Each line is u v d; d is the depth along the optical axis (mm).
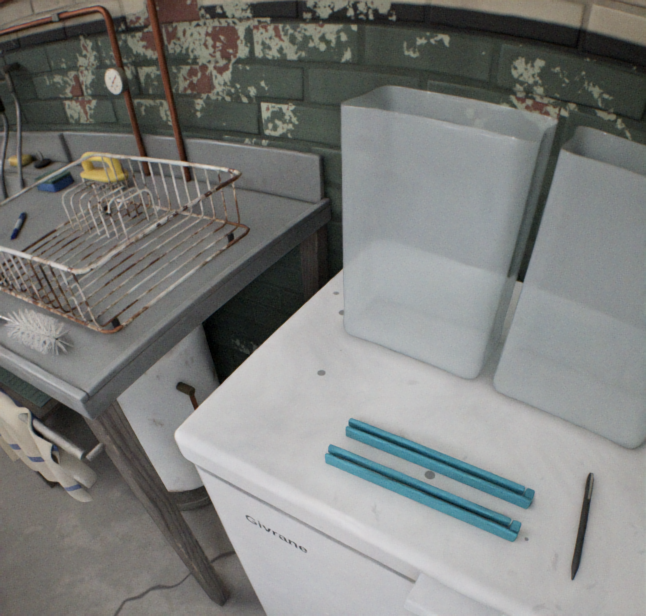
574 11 443
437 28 549
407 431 555
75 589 1353
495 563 460
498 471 521
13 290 774
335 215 910
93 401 610
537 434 549
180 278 753
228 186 960
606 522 481
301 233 851
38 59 904
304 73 700
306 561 659
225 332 1425
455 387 594
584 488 505
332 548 568
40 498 1540
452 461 511
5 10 806
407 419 566
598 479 511
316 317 678
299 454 541
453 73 592
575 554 454
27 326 649
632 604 428
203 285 737
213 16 670
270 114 792
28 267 818
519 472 519
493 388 592
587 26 451
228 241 809
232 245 806
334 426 562
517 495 484
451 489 509
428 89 629
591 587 441
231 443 552
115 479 1575
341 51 640
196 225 859
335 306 692
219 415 577
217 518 1482
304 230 855
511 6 477
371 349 636
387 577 545
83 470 860
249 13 643
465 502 482
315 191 867
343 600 706
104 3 717
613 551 461
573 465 523
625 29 428
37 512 1508
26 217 961
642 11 401
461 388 592
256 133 841
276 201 903
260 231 831
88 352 657
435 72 603
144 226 828
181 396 1183
